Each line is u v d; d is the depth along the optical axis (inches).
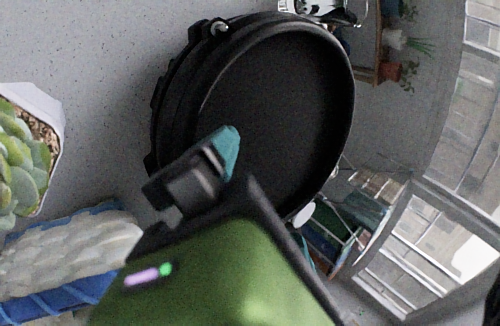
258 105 6.75
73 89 4.94
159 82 6.25
